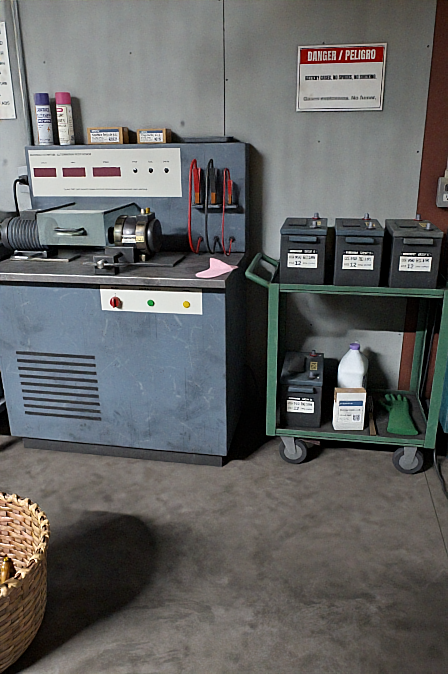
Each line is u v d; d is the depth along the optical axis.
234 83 2.277
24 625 1.379
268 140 2.329
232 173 2.281
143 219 2.146
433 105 2.167
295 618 1.565
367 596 1.637
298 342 2.612
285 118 2.287
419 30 2.089
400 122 2.211
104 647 1.479
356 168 2.302
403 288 1.952
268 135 2.322
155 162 2.324
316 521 1.969
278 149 2.334
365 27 2.119
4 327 2.226
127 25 2.275
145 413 2.240
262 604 1.615
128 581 1.706
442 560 1.773
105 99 2.395
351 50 2.150
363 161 2.287
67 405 2.299
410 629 1.522
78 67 2.369
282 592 1.658
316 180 2.348
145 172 2.346
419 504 2.051
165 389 2.185
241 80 2.268
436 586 1.669
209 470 2.285
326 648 1.469
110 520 1.986
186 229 2.398
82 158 2.376
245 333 2.593
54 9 2.306
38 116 2.377
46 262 2.250
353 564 1.764
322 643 1.486
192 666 1.423
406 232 1.947
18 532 1.632
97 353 2.187
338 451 2.412
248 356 2.684
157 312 2.078
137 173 2.354
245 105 2.298
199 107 2.334
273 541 1.873
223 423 2.189
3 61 2.413
